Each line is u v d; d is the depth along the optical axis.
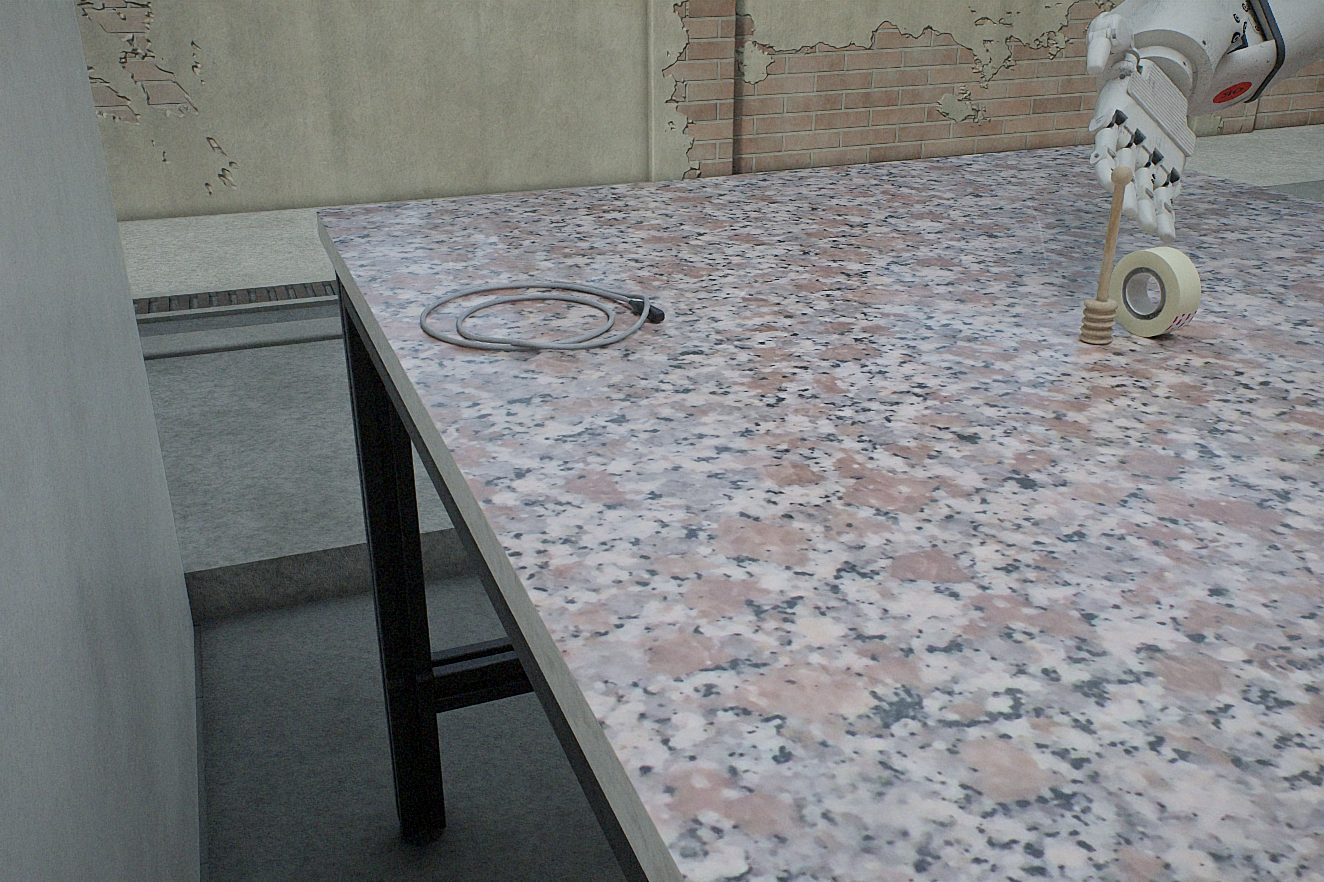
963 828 0.365
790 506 0.561
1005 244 0.997
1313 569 0.507
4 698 0.546
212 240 3.889
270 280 3.469
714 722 0.412
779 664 0.443
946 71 5.008
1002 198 1.154
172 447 2.182
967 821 0.367
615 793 0.405
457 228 1.056
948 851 0.356
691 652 0.451
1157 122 0.853
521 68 4.402
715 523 0.546
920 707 0.419
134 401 1.400
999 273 0.918
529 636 0.500
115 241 1.485
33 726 0.597
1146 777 0.386
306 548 1.834
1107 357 0.745
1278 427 0.644
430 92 4.323
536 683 0.550
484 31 4.309
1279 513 0.553
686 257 0.966
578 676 0.437
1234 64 0.956
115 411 1.181
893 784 0.383
